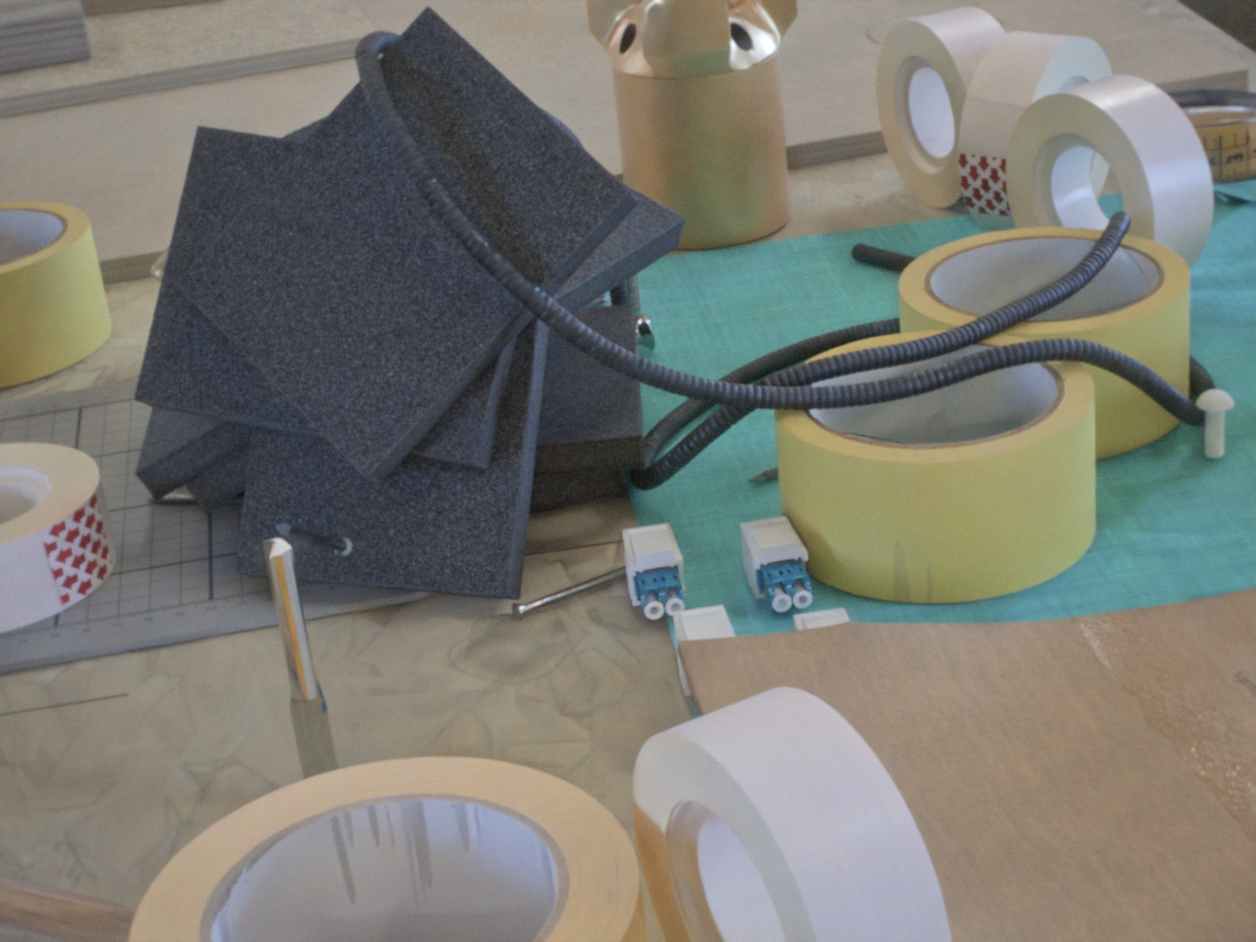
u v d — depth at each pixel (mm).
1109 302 808
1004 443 662
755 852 461
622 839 500
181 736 656
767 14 968
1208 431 740
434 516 702
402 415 685
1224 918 526
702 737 473
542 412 769
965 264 807
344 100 705
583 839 502
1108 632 640
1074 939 523
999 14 1229
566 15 1322
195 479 744
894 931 454
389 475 708
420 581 700
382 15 1367
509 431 700
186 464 745
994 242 811
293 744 646
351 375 691
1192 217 837
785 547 681
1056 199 881
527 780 525
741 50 947
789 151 1060
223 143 726
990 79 906
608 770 617
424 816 524
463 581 697
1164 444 759
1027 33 925
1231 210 954
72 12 1284
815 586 695
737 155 960
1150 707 606
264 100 1221
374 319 692
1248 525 702
